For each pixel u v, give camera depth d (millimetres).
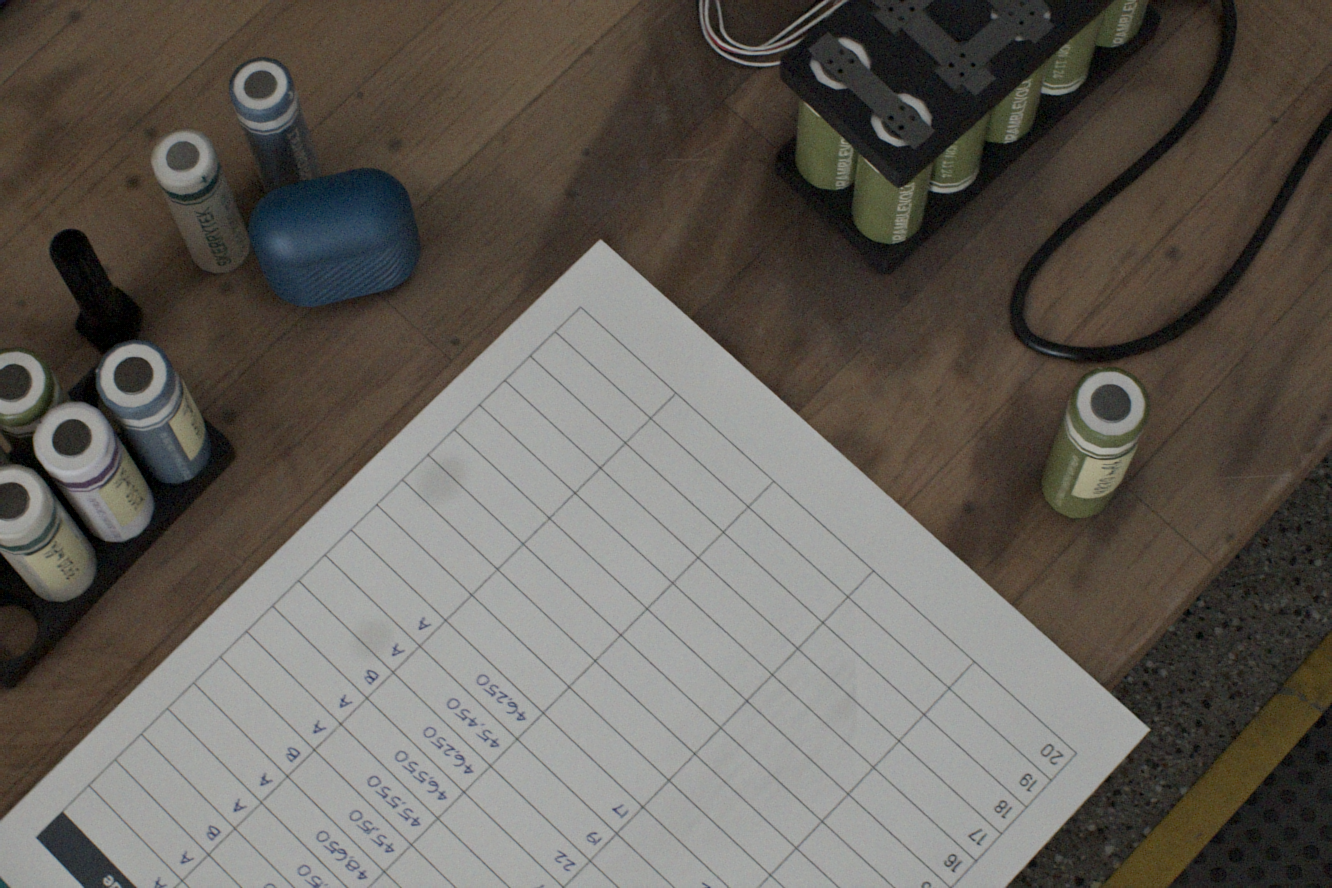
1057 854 1664
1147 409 729
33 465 771
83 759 774
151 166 833
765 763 771
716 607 786
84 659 784
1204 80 837
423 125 836
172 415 747
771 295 816
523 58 842
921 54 760
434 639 784
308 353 813
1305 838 1653
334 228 768
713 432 802
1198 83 837
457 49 844
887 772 770
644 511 795
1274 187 825
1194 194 825
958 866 761
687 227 824
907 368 808
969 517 794
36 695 781
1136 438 734
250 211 828
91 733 776
